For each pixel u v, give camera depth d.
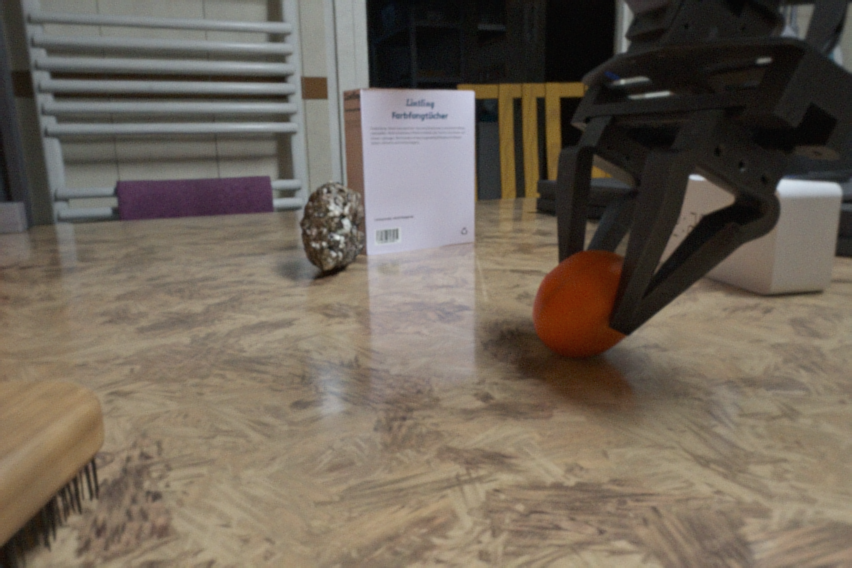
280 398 0.257
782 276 0.401
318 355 0.309
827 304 0.383
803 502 0.176
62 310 0.406
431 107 0.597
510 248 0.610
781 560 0.152
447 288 0.446
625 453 0.206
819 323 0.345
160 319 0.380
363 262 0.552
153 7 1.282
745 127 0.235
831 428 0.221
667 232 0.244
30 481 0.140
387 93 0.570
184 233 0.767
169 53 1.309
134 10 1.271
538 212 0.919
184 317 0.383
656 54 0.264
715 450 0.207
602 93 0.334
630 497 0.180
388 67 6.000
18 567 0.146
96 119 1.285
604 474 0.193
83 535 0.168
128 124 1.234
